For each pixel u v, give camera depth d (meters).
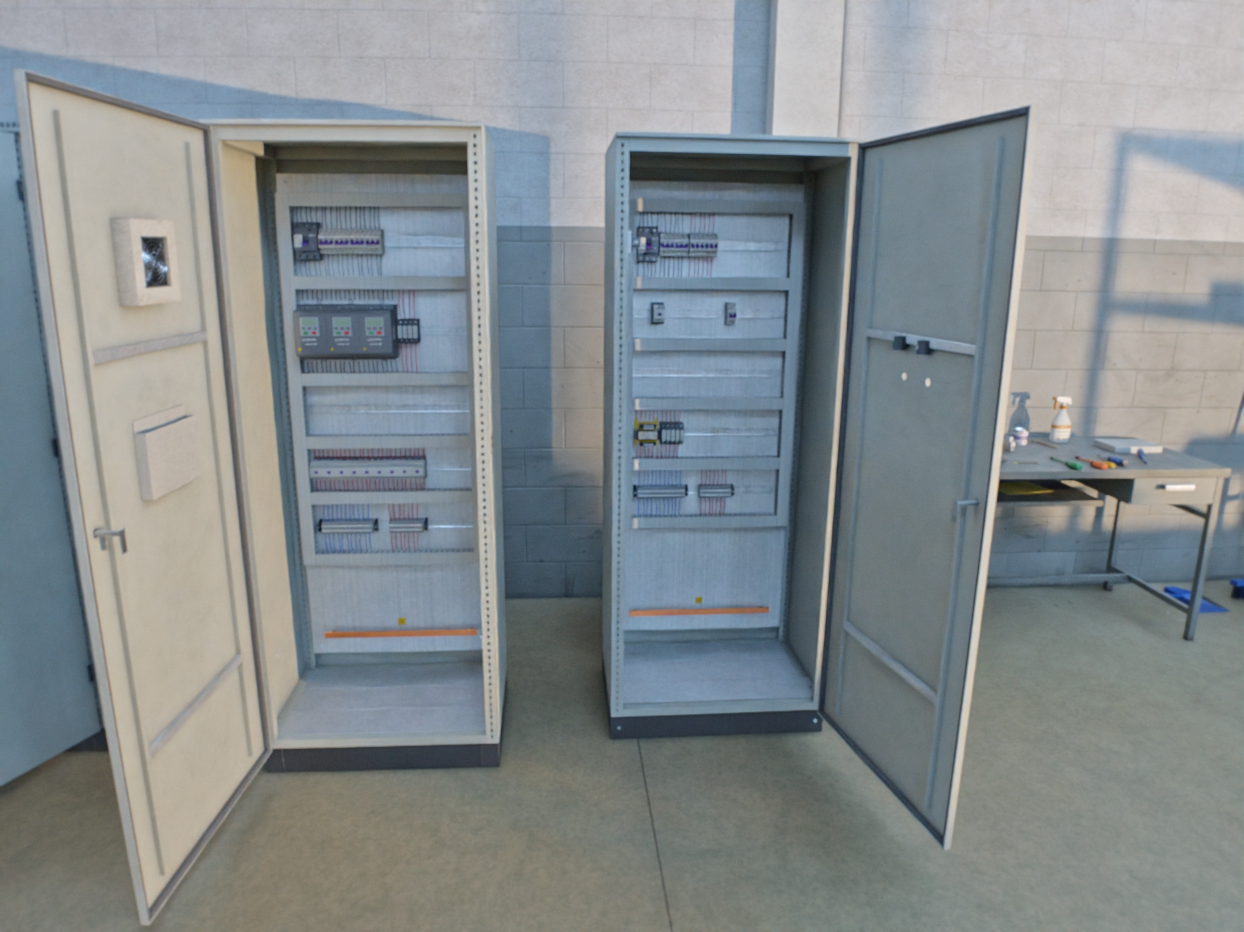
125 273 1.977
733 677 3.364
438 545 3.281
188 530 2.338
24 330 2.577
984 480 2.202
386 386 3.120
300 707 3.096
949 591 2.346
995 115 2.053
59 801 2.724
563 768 2.975
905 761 2.624
